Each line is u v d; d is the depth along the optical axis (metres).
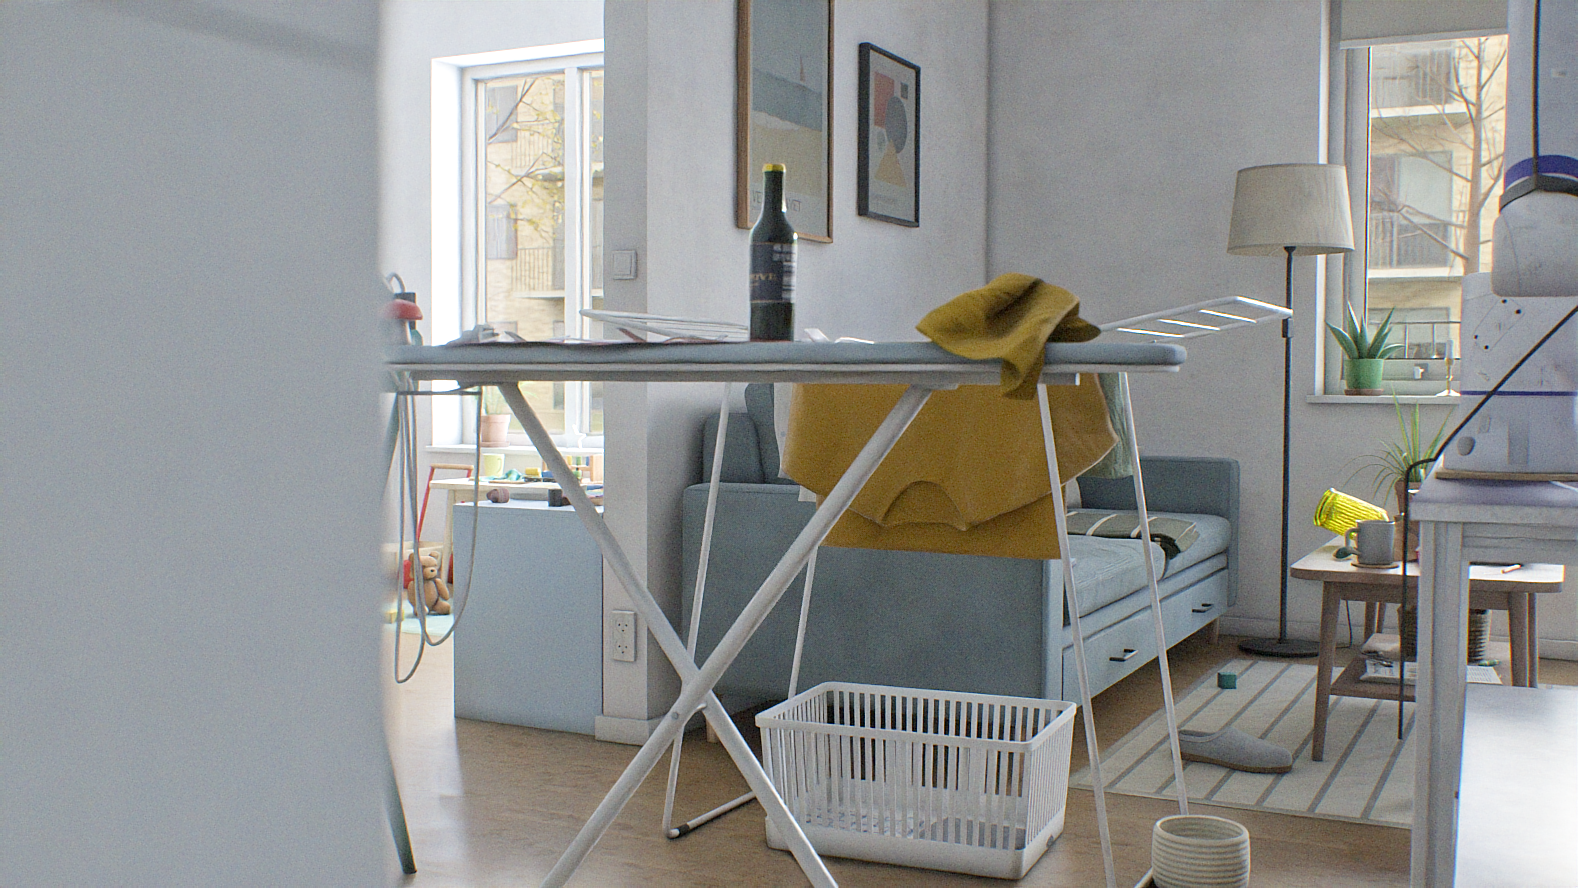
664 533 3.619
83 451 0.255
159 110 0.267
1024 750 2.580
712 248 3.786
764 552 3.466
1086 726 2.425
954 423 2.540
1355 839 2.851
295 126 0.295
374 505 0.317
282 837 0.296
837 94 4.395
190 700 0.276
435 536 6.695
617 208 3.556
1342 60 5.143
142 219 0.264
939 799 2.647
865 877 2.627
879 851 2.701
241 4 0.282
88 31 0.253
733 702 3.907
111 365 0.259
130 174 0.262
